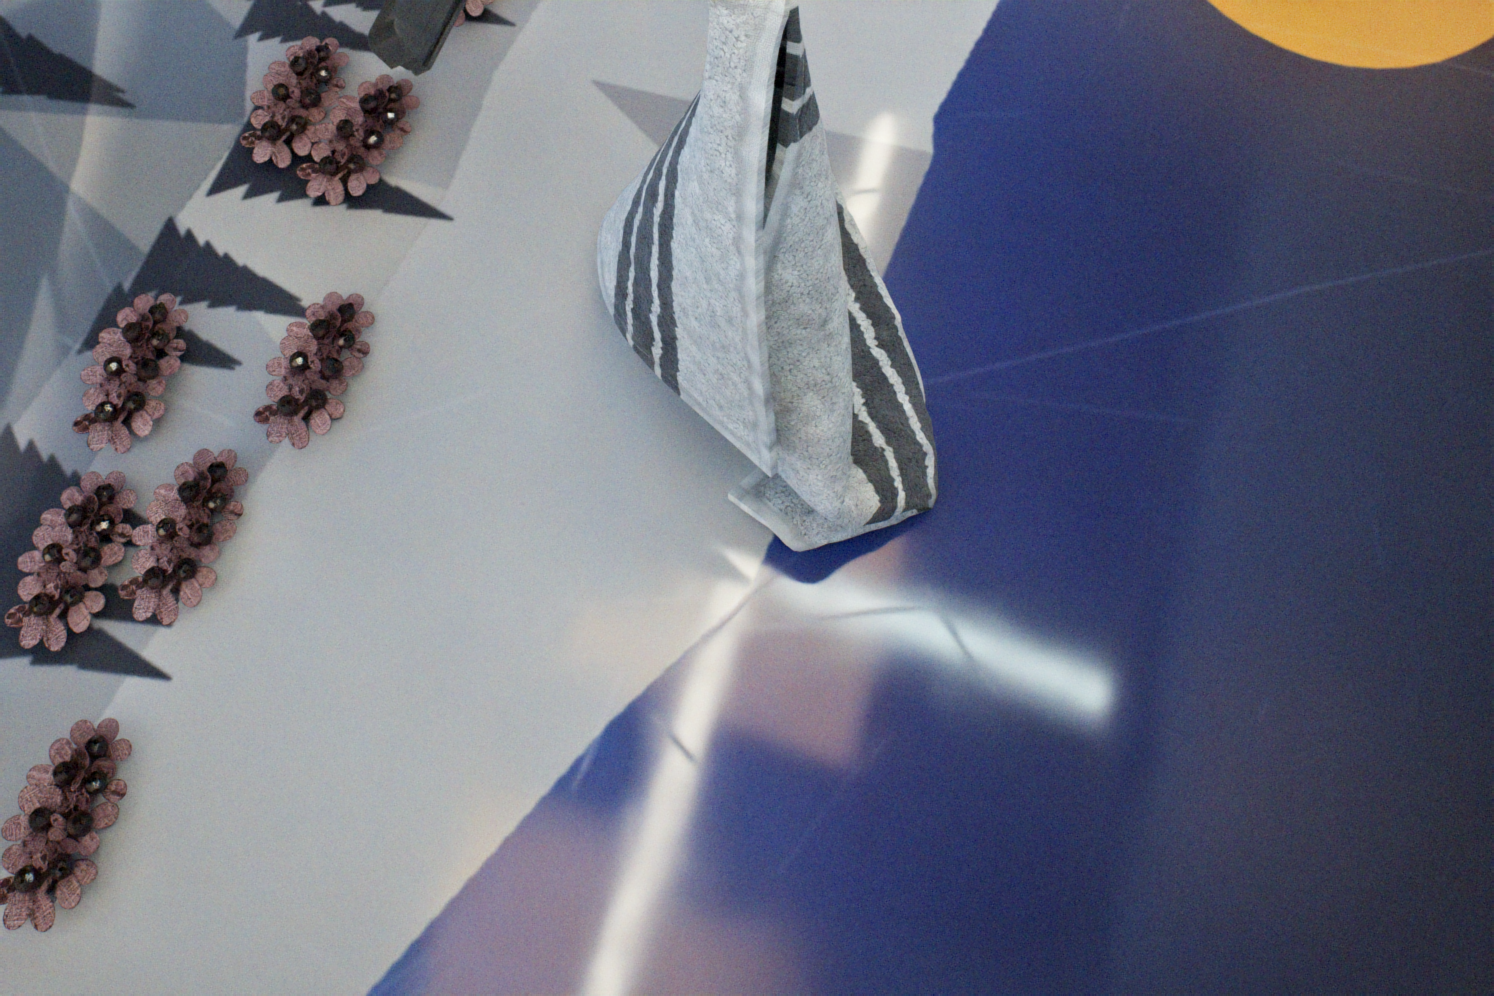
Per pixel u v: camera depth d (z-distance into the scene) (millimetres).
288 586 716
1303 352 776
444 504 735
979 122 836
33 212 804
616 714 692
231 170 816
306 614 711
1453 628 715
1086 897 660
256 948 648
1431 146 832
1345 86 849
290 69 832
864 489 698
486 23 861
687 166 565
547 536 728
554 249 797
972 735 690
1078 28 865
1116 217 810
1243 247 803
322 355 754
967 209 811
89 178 813
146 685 696
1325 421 760
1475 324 785
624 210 676
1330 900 662
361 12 864
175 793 675
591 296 785
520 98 839
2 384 760
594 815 673
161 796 675
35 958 646
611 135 829
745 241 539
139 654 702
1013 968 648
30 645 691
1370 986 647
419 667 700
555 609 713
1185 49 859
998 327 780
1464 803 680
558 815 672
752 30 480
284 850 665
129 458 744
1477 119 840
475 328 777
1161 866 666
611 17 864
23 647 691
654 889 660
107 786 668
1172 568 725
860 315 773
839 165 822
